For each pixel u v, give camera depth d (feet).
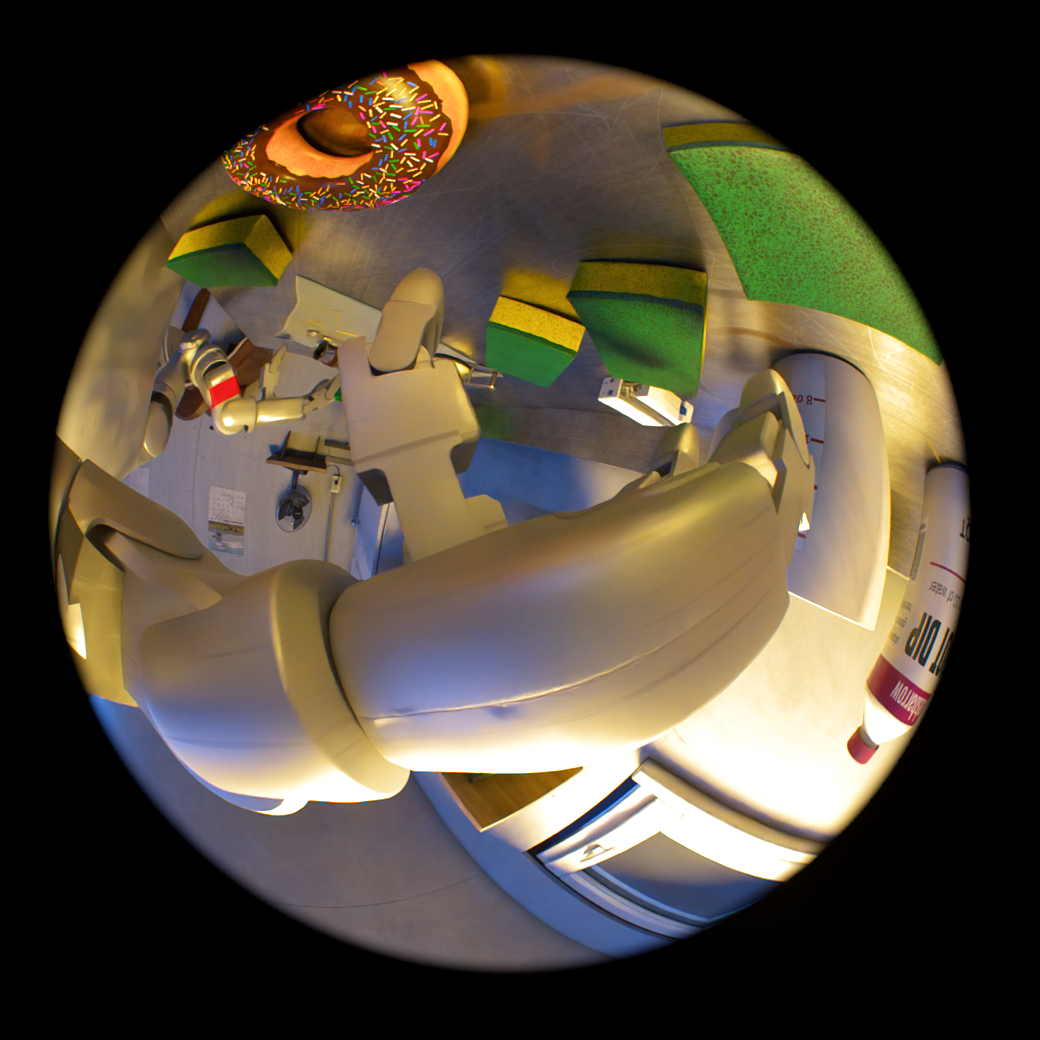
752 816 0.376
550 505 1.677
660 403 0.733
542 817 1.250
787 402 0.188
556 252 0.366
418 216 0.302
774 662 0.662
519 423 1.859
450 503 0.170
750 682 0.715
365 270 0.496
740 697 0.726
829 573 0.229
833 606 0.215
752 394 0.243
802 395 0.286
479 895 1.041
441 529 0.165
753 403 0.238
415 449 0.170
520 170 0.182
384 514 2.655
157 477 2.540
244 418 0.851
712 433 0.933
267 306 0.657
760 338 0.335
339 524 5.631
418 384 0.180
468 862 1.587
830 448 0.241
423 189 0.229
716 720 0.768
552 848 1.151
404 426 0.172
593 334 0.482
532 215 0.280
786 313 0.229
